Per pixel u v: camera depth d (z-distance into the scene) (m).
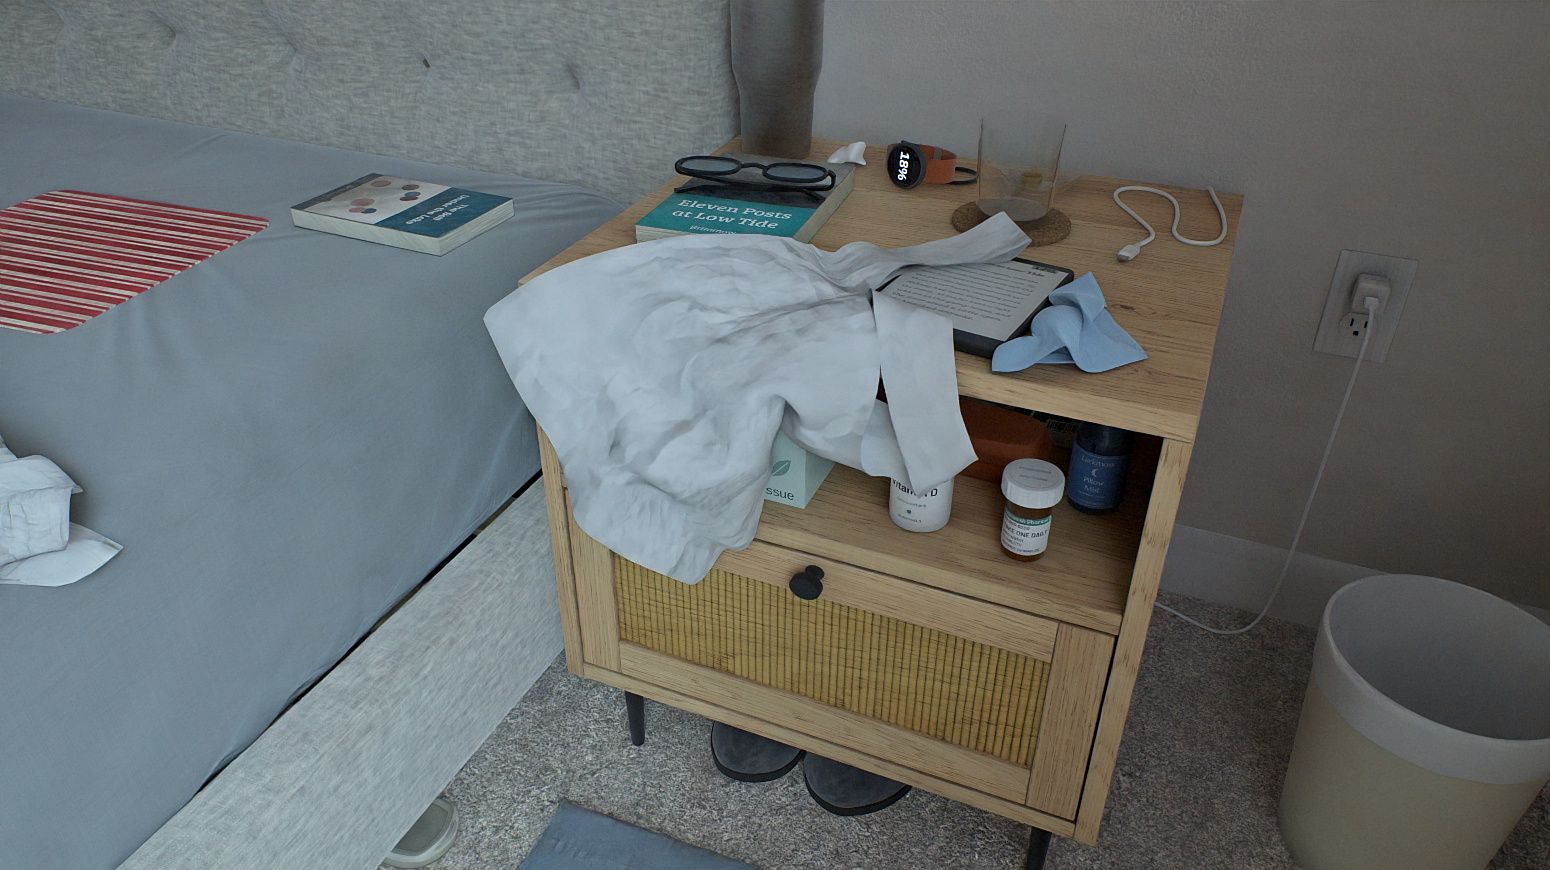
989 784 0.917
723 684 0.989
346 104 1.355
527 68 1.247
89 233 1.099
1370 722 0.891
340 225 1.092
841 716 0.948
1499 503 1.164
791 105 1.056
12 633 0.649
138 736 0.741
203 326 0.932
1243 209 1.122
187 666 0.771
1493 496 1.163
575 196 1.193
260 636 0.819
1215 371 1.216
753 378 0.742
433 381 0.957
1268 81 1.056
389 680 0.869
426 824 1.043
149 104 1.493
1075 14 1.095
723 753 1.097
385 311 0.958
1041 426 0.922
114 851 0.738
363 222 1.080
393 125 1.348
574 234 1.139
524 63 1.243
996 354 0.731
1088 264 0.882
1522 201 1.021
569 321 0.829
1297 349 1.169
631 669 1.030
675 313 0.794
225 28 1.384
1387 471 1.195
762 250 0.837
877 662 0.908
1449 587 0.996
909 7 1.155
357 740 0.833
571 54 1.206
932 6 1.145
